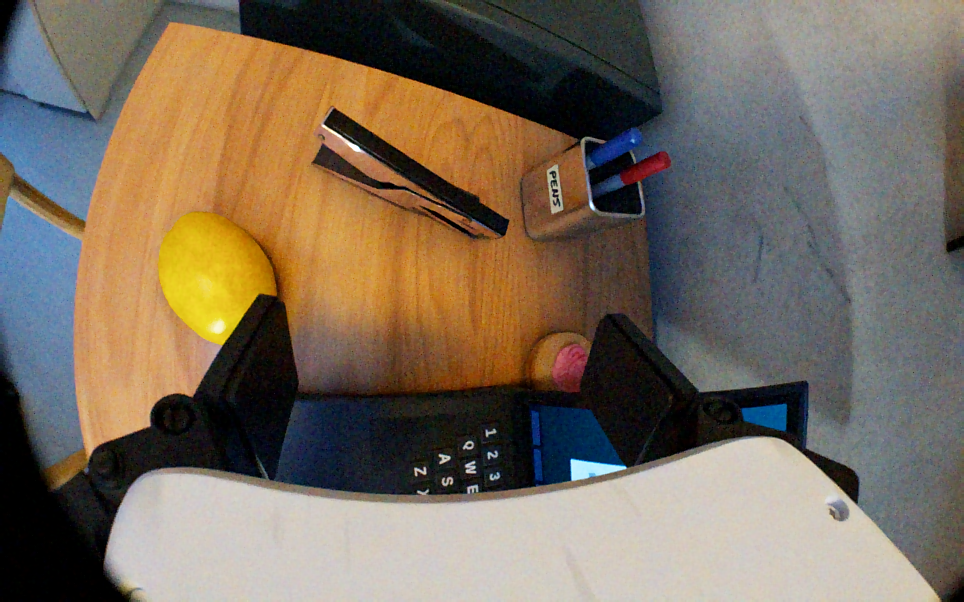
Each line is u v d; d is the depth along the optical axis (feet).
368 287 0.827
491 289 1.026
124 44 1.483
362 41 1.068
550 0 1.263
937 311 0.530
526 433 0.848
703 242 1.327
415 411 0.753
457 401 0.821
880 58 0.754
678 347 1.314
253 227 0.685
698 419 0.212
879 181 0.767
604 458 0.705
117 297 0.394
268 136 0.751
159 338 0.456
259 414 0.166
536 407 0.848
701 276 1.304
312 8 0.883
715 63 1.392
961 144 0.504
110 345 0.344
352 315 0.783
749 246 1.155
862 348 0.722
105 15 0.986
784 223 1.052
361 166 0.784
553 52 1.183
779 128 1.111
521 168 1.208
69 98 0.890
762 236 1.117
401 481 0.667
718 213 1.293
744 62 1.263
